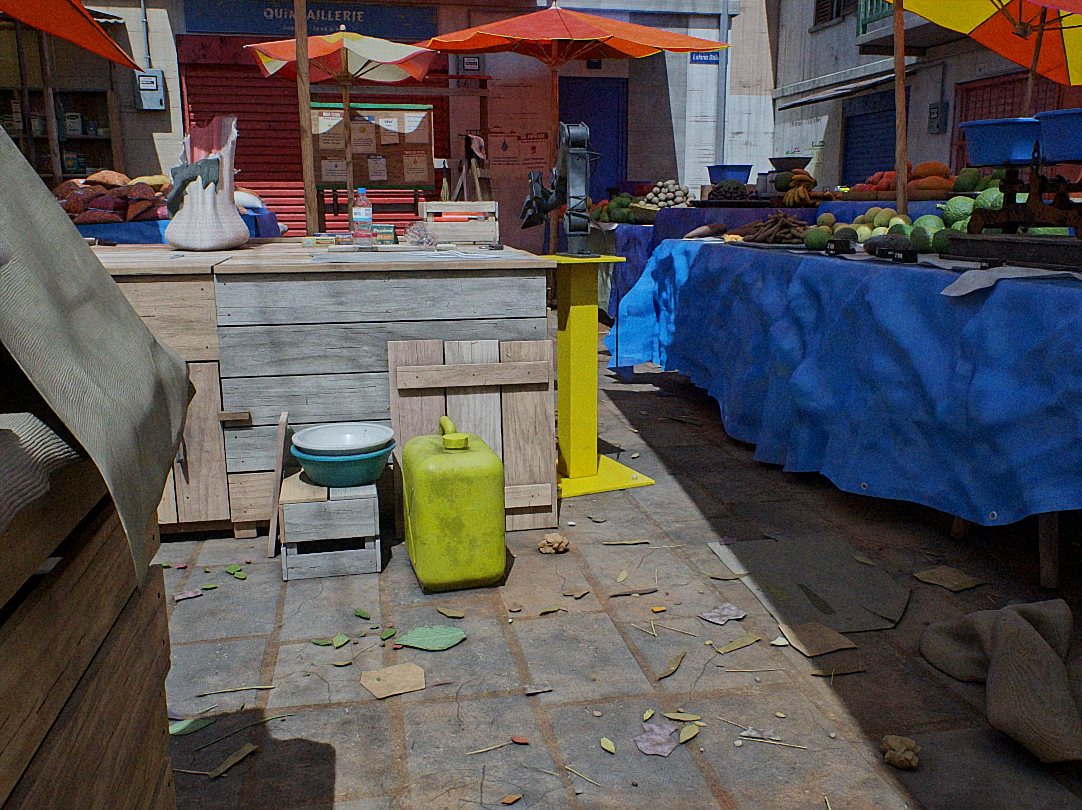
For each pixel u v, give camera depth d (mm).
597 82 9169
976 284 2281
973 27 7452
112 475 715
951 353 2373
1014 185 2779
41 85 8139
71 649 771
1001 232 3099
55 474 751
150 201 5120
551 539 2506
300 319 2523
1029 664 1627
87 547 823
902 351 2510
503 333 2645
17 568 665
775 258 3387
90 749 808
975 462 2260
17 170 854
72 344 805
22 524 678
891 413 2600
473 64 8750
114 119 8090
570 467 3138
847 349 2865
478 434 2637
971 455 2284
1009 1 7003
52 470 665
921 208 4105
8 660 643
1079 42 7040
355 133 7858
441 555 2221
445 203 3510
